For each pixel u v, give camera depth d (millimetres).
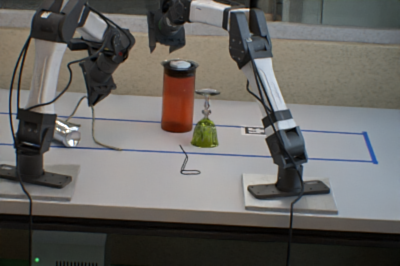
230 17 2979
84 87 3811
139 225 2897
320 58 3798
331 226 2873
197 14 3110
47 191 2891
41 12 2928
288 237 2852
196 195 2950
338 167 3197
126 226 2898
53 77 2932
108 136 3339
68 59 3780
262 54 2973
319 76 3817
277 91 2965
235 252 4006
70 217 2881
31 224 2838
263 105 2911
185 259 4010
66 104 3599
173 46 3364
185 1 3133
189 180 3046
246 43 2961
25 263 3814
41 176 2957
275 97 2954
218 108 3641
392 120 3619
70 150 3213
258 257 4013
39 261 3338
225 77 3811
